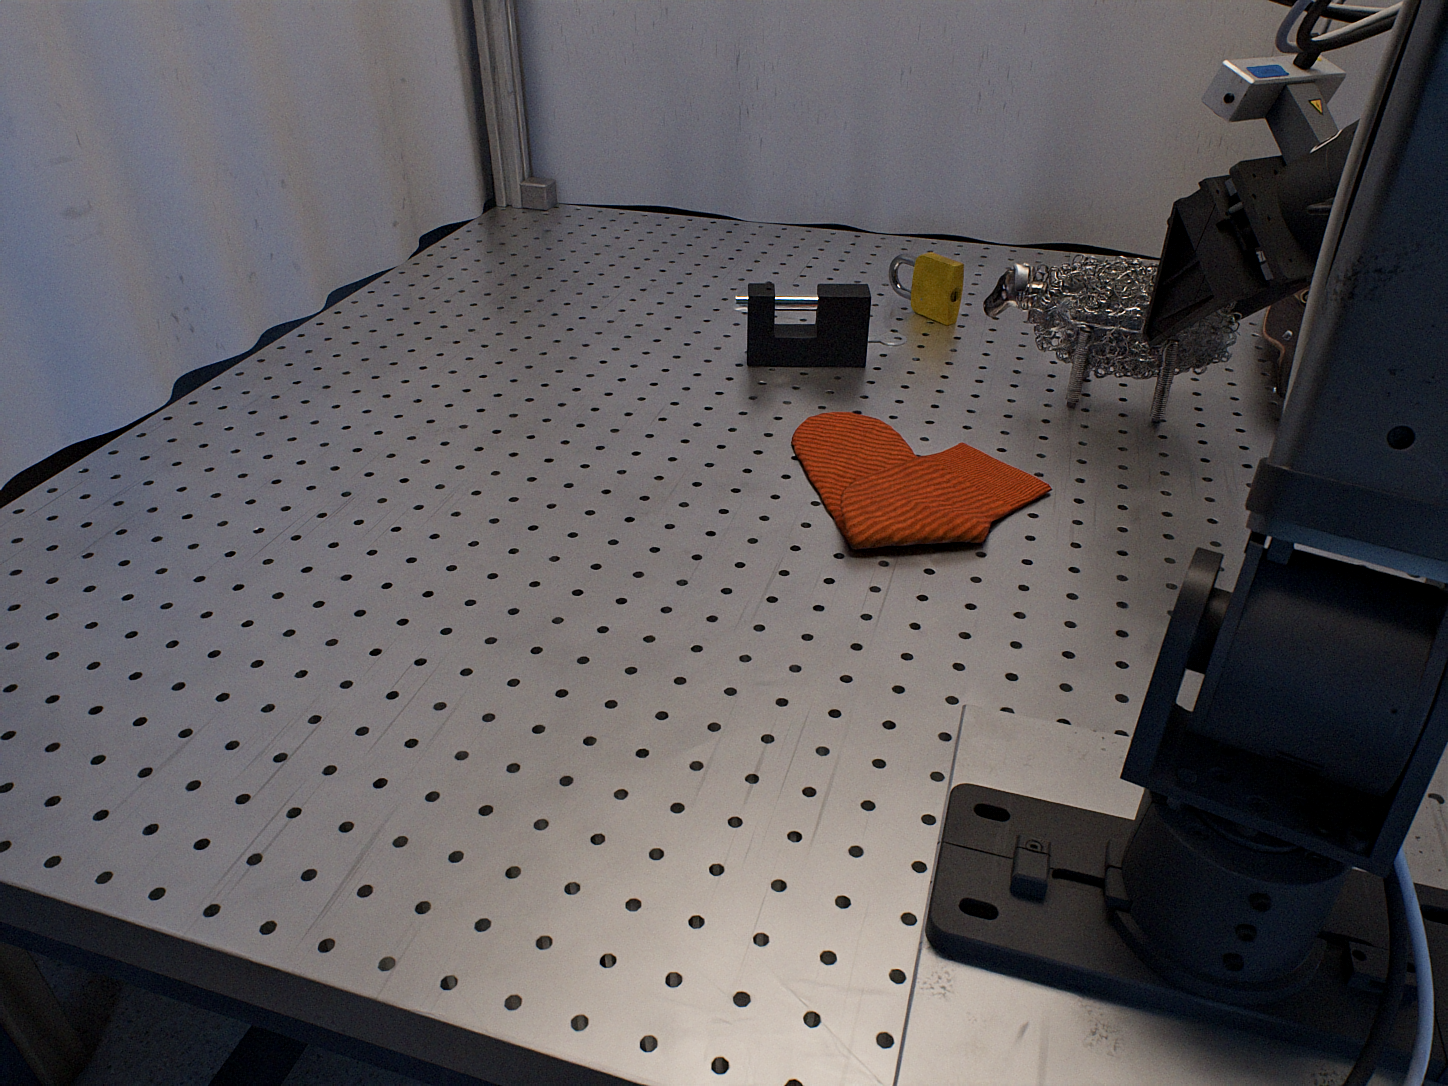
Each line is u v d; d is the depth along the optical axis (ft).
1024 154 3.250
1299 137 1.980
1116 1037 1.147
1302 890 1.057
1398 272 0.970
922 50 3.180
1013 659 1.715
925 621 1.798
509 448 2.300
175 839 1.415
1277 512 1.000
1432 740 0.971
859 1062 1.158
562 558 1.955
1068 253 3.333
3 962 3.357
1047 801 1.381
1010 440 2.324
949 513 1.982
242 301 2.699
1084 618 1.803
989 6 3.100
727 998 1.222
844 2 3.205
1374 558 0.972
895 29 3.172
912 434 2.348
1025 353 2.705
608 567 1.931
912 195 3.423
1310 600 1.006
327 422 2.403
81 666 1.707
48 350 2.213
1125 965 1.183
